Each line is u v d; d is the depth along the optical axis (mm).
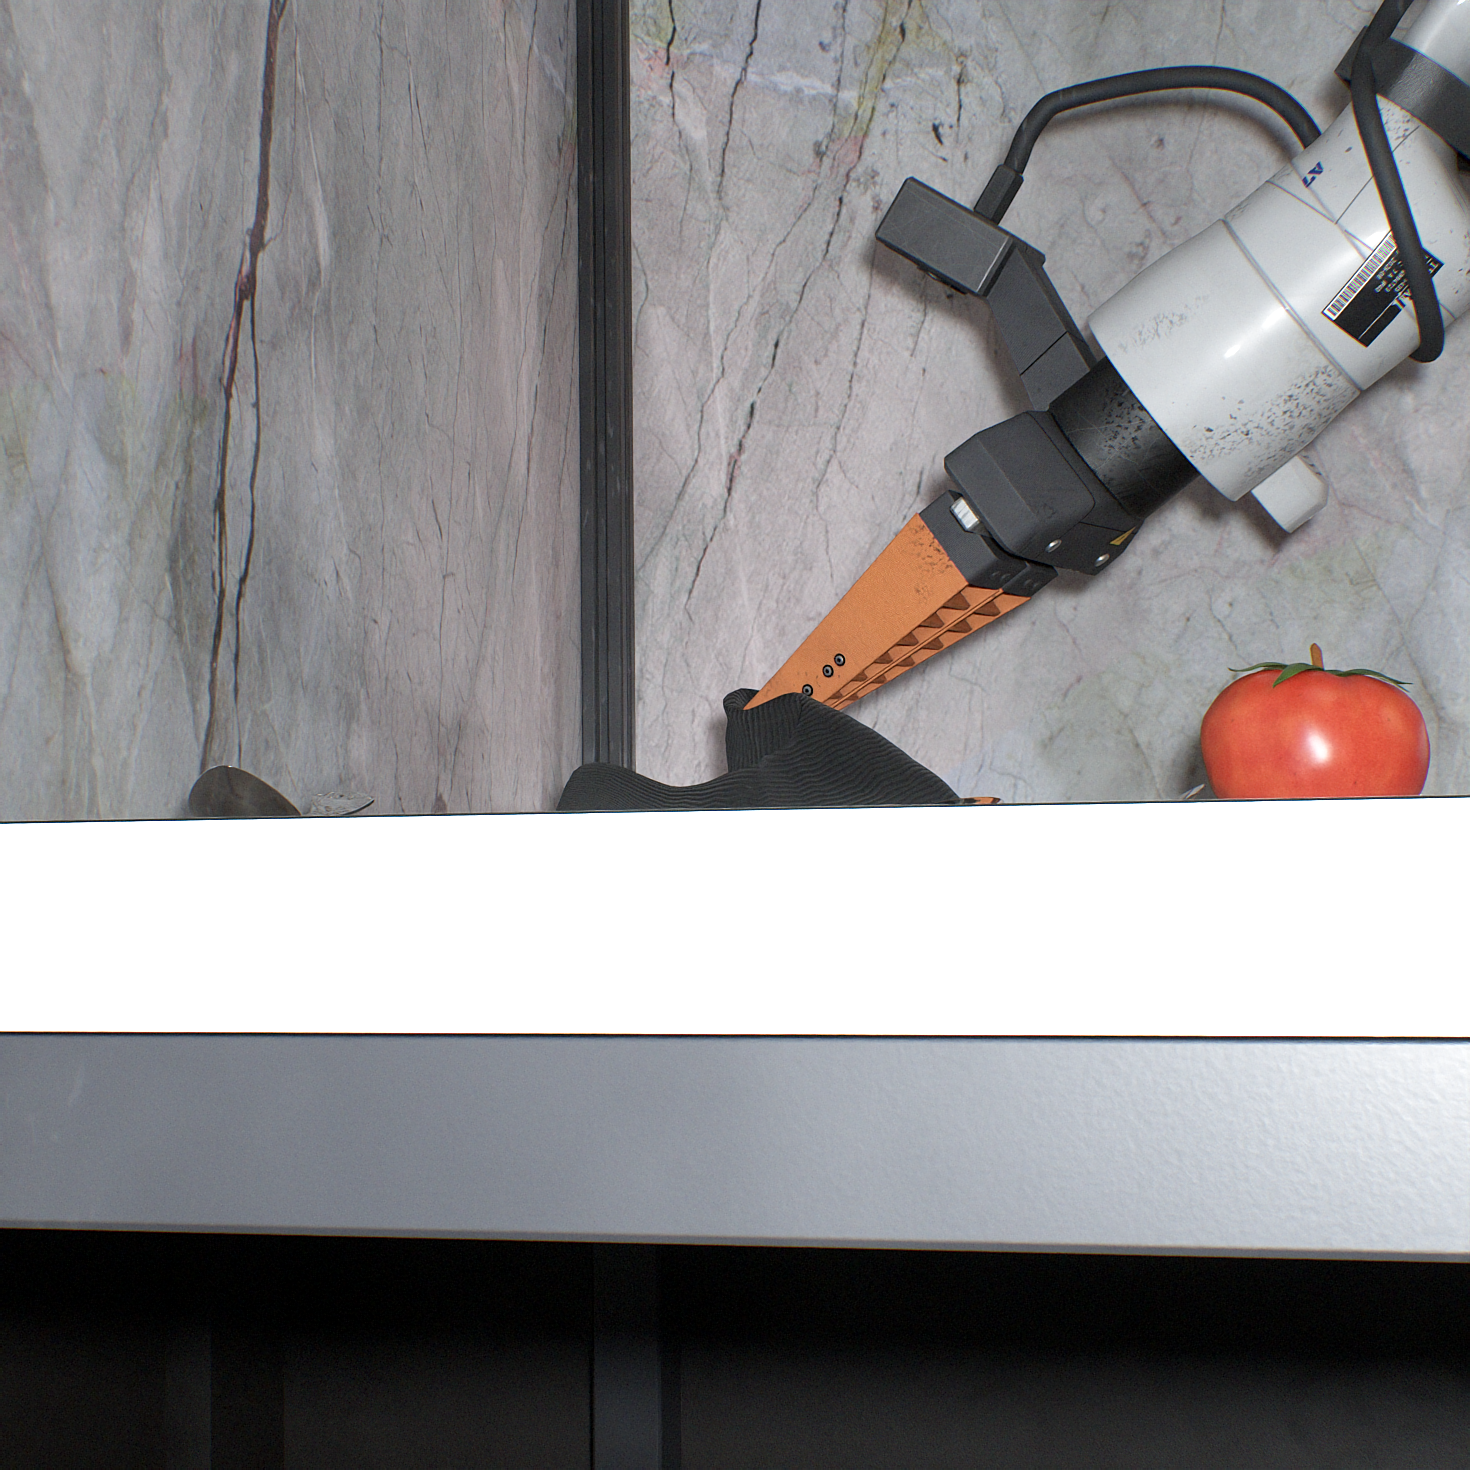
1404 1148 410
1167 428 898
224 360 987
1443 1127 408
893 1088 430
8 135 853
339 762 1070
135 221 928
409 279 1147
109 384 908
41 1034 468
